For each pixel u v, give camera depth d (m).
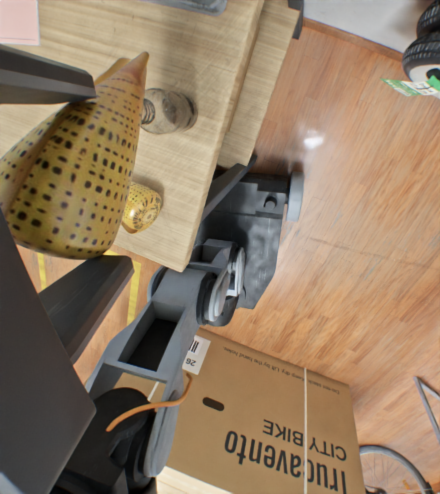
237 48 0.235
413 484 1.943
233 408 1.237
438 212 1.002
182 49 0.246
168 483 1.043
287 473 1.045
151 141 0.297
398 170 0.973
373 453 1.847
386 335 1.330
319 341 1.454
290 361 1.580
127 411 0.395
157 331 0.578
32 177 0.078
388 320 1.286
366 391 1.553
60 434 0.051
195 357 1.426
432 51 0.376
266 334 1.523
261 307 1.440
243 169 0.790
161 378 0.445
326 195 1.088
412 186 0.985
